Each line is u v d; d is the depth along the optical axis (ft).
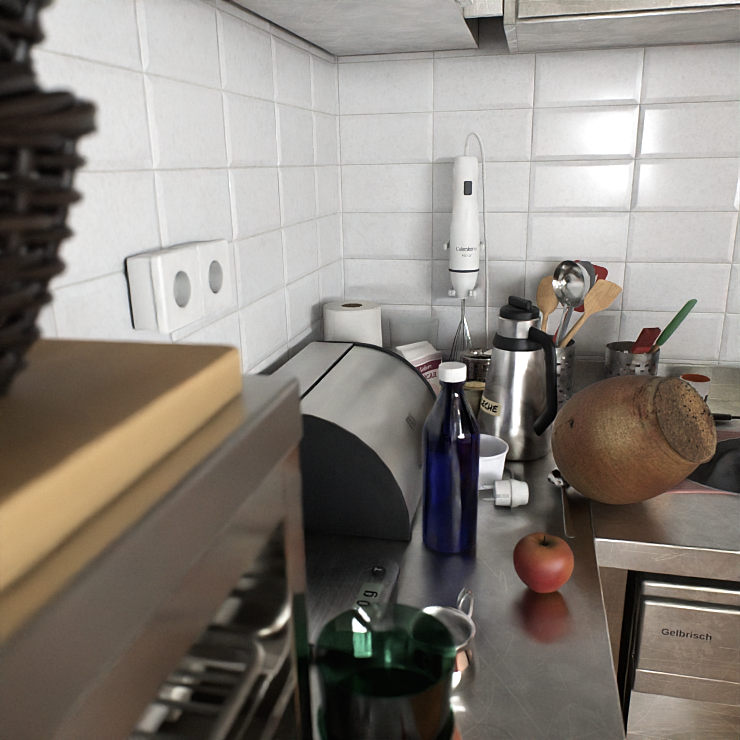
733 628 3.061
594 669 2.238
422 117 4.662
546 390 3.599
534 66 4.426
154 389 0.690
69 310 2.094
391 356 4.036
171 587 0.602
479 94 4.538
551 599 2.598
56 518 0.511
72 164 0.604
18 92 0.501
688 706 3.250
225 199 3.122
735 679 3.131
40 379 0.731
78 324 2.139
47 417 0.618
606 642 2.361
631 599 3.387
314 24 3.538
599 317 4.779
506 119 4.545
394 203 4.871
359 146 4.811
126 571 0.531
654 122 4.354
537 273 4.788
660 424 2.861
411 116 4.678
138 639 0.566
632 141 4.415
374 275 5.057
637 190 4.491
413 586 2.695
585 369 4.820
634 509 3.249
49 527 0.504
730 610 3.049
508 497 3.237
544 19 3.412
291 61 3.873
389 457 3.053
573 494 3.408
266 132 3.562
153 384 0.706
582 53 4.337
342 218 4.998
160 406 0.657
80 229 2.127
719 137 4.297
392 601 2.605
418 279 4.990
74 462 0.531
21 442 0.563
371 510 3.004
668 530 3.060
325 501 3.044
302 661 1.016
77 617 0.474
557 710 2.074
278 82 3.695
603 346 4.830
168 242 2.649
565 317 4.488
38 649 0.436
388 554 2.918
